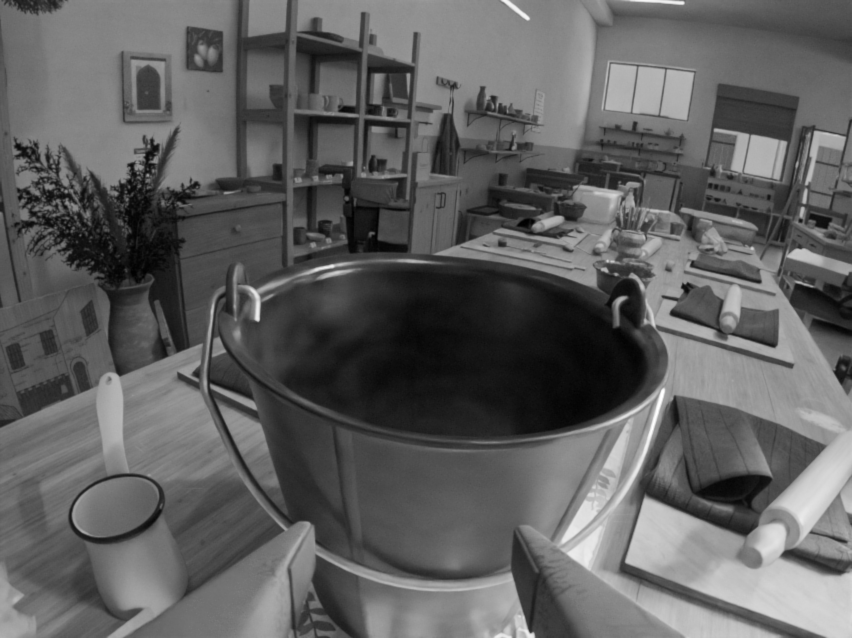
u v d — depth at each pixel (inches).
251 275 85.85
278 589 3.96
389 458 8.67
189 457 21.45
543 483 9.37
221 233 77.38
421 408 19.96
